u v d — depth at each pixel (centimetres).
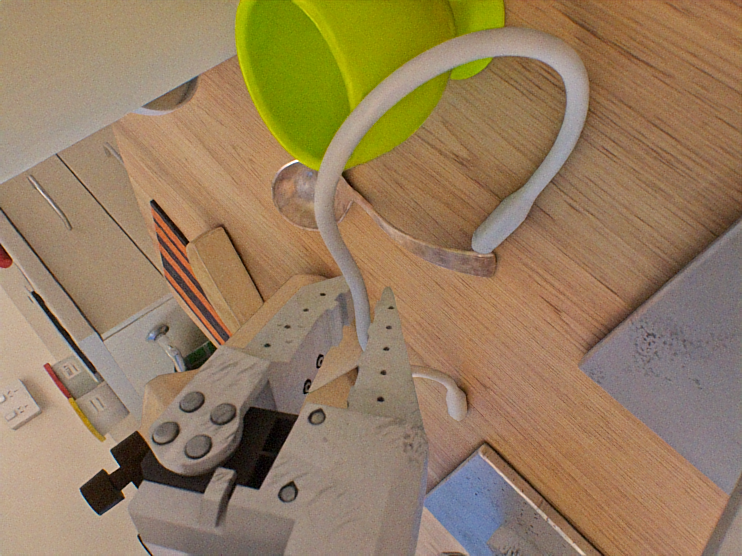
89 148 108.0
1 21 12.6
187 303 69.1
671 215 14.1
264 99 14.4
